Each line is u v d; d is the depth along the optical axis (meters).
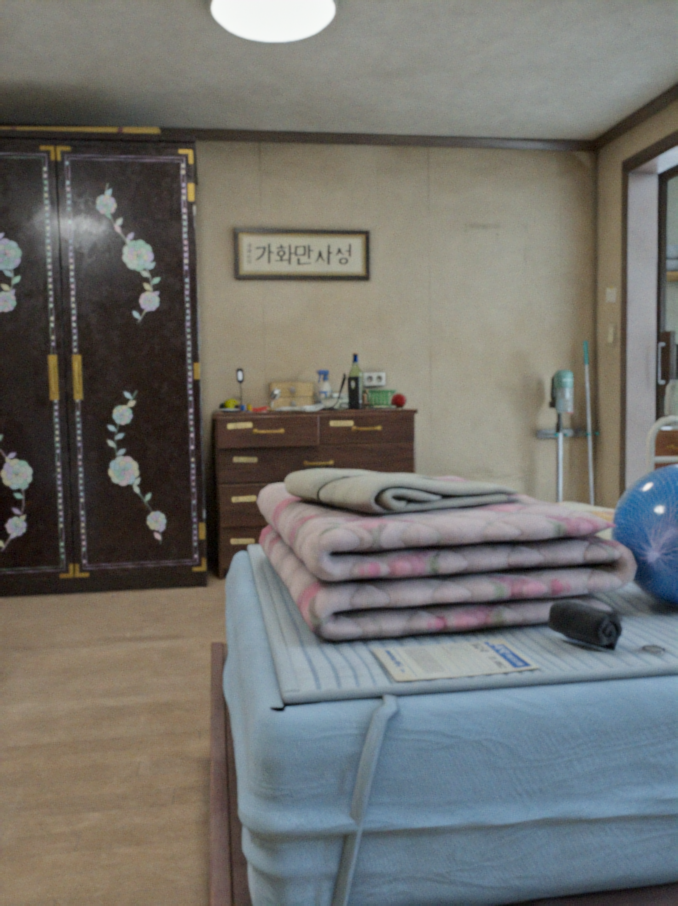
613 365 4.350
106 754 1.987
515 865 0.943
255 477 3.827
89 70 3.345
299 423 3.785
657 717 0.966
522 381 4.495
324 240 4.257
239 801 0.930
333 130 4.166
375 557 1.126
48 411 3.530
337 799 0.902
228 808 1.194
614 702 0.964
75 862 1.526
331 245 4.265
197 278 3.648
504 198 4.404
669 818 0.969
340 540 1.097
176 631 3.021
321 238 4.254
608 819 0.951
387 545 1.118
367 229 4.302
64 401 3.538
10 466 3.523
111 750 2.009
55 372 3.521
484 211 4.392
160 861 1.524
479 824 0.920
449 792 0.921
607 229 4.370
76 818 1.687
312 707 0.927
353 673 1.006
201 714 2.226
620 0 2.832
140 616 3.238
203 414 4.242
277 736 0.896
